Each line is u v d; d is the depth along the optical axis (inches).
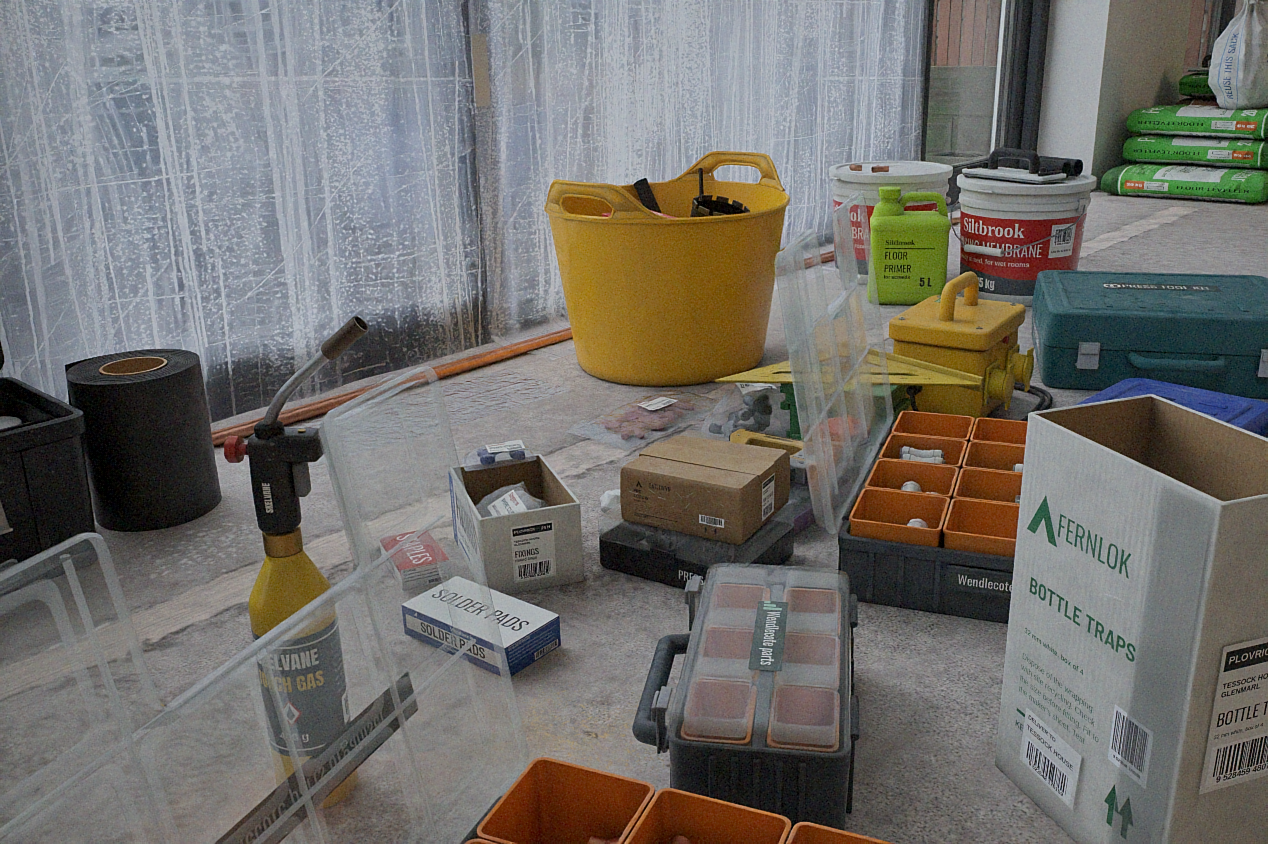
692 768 37.97
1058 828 38.94
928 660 49.32
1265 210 155.05
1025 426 65.42
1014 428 65.69
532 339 99.99
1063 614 37.24
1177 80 193.15
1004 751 41.53
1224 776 33.69
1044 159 108.82
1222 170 165.20
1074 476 35.80
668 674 44.78
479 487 61.76
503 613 51.15
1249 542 31.01
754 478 54.44
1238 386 80.69
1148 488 32.79
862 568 53.63
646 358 86.16
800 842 33.39
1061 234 105.43
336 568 59.48
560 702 47.08
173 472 64.42
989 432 66.30
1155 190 166.00
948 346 75.63
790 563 58.51
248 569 59.67
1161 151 170.65
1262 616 32.13
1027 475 38.07
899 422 66.53
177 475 64.62
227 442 37.35
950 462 63.41
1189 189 162.94
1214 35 239.51
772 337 100.32
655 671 44.43
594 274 84.72
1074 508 36.01
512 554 55.39
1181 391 73.27
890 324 77.69
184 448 64.67
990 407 78.29
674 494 55.05
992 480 58.58
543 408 83.47
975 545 51.58
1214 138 168.02
